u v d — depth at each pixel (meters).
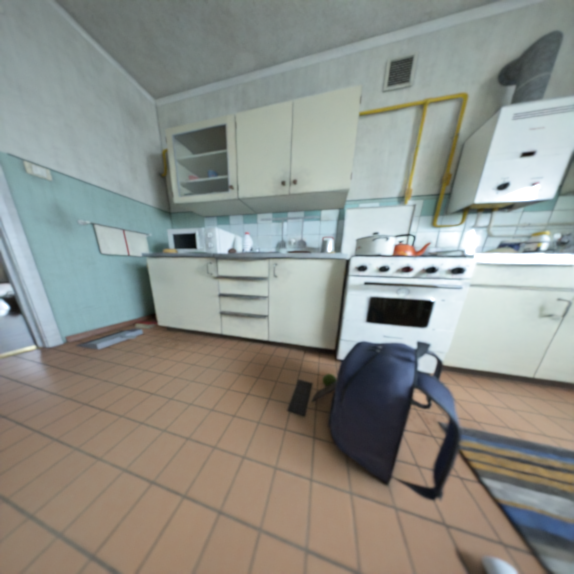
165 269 1.041
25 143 0.821
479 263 0.645
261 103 1.191
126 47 1.027
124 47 1.027
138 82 1.223
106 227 1.114
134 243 1.284
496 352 0.702
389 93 1.012
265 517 0.324
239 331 1.013
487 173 0.830
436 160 1.031
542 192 0.798
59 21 0.883
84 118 1.002
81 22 0.926
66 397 0.599
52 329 0.952
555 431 0.520
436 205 1.077
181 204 1.219
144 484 0.368
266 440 0.469
